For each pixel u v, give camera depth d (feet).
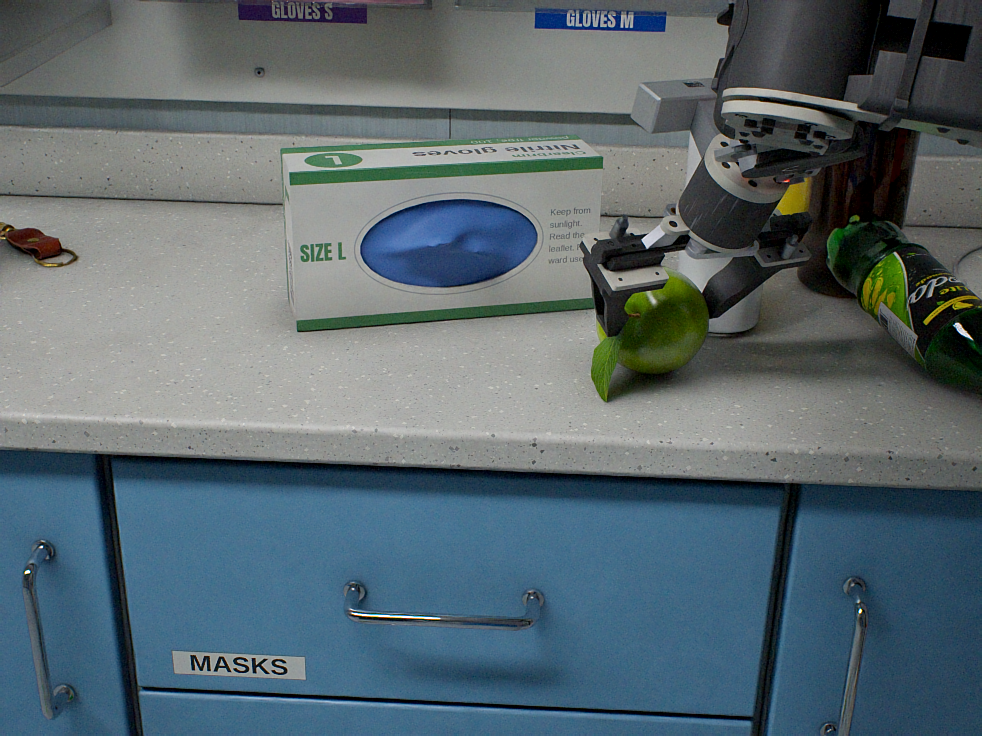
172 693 3.210
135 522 2.994
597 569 2.982
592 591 3.008
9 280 3.546
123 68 4.031
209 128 4.139
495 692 3.147
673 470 2.802
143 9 3.951
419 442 2.806
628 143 4.087
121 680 3.198
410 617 2.926
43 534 3.022
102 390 2.944
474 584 3.017
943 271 3.079
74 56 4.024
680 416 2.879
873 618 2.999
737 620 3.021
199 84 4.040
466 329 3.298
